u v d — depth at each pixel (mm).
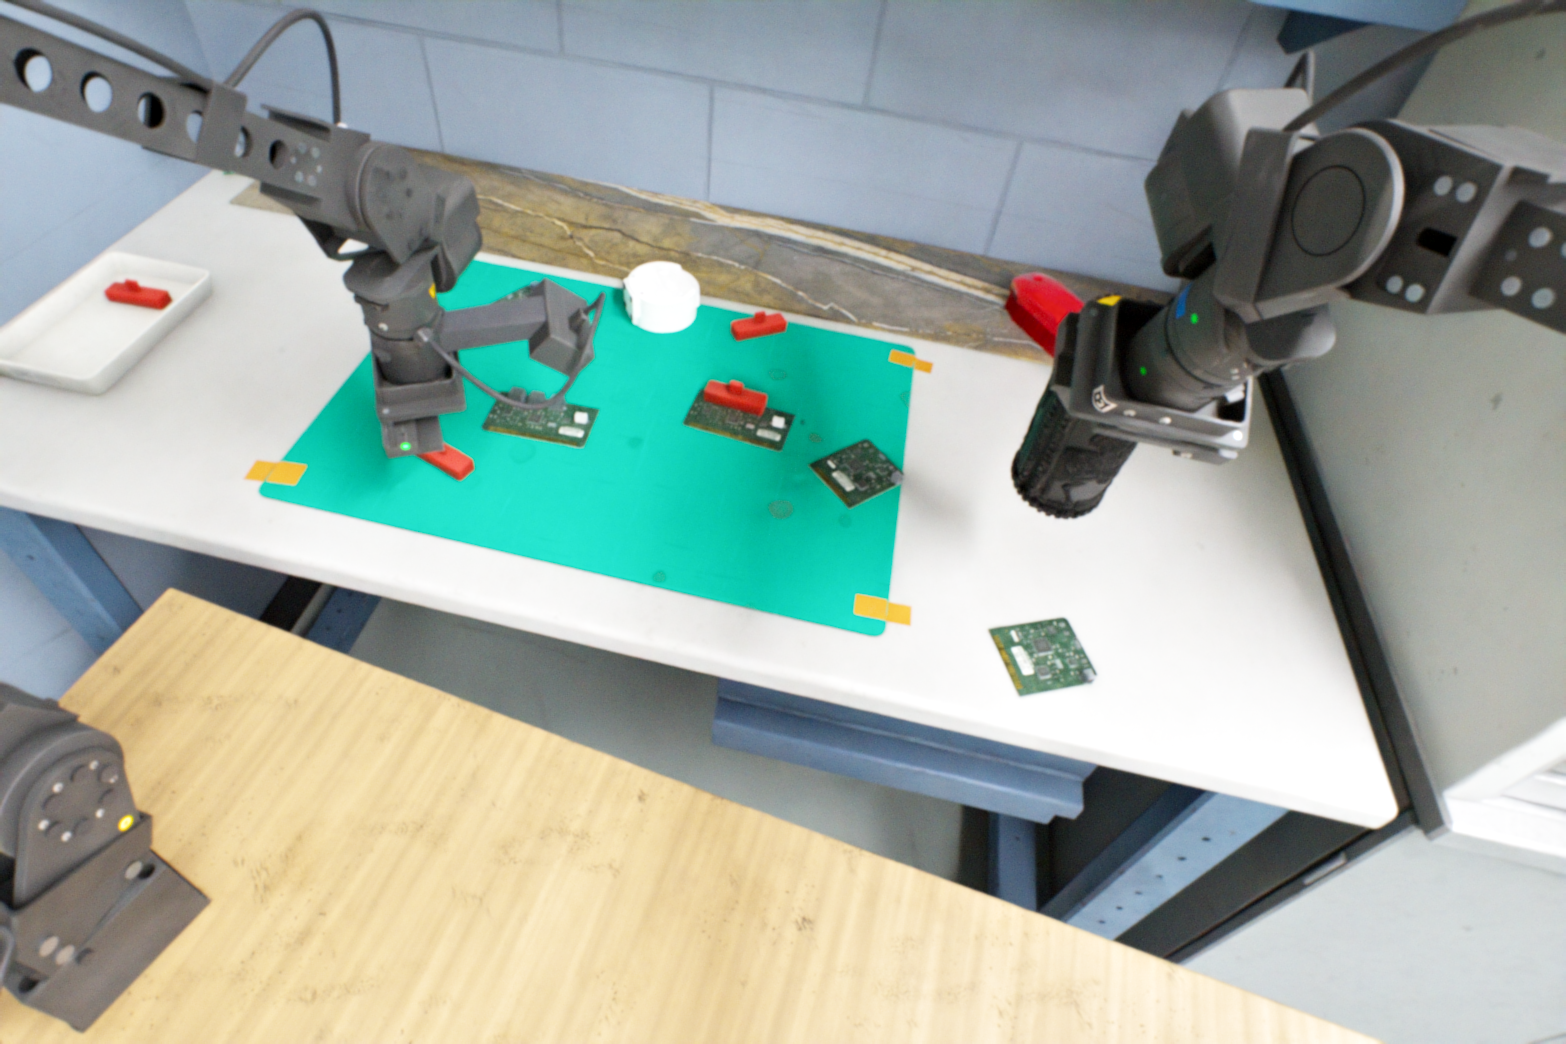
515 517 772
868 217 1151
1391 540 781
